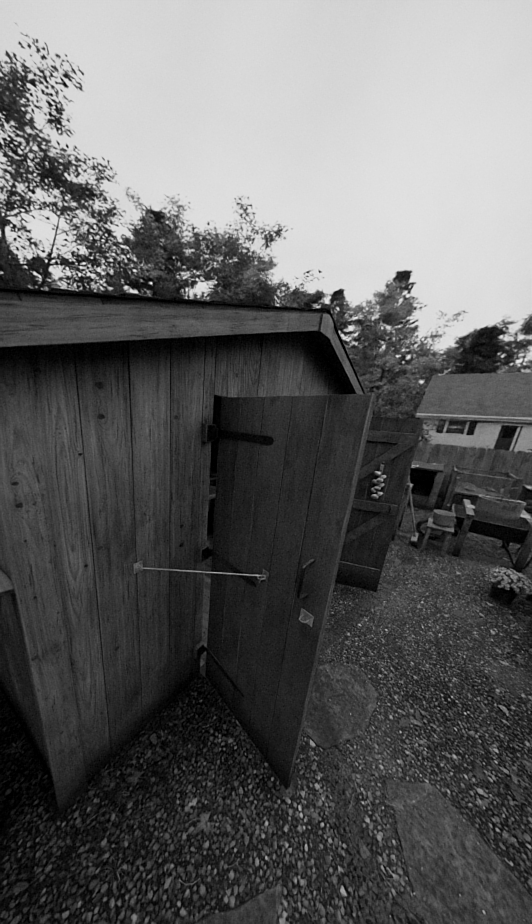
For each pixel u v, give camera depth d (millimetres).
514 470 4982
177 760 1102
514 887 842
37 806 948
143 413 821
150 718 1217
